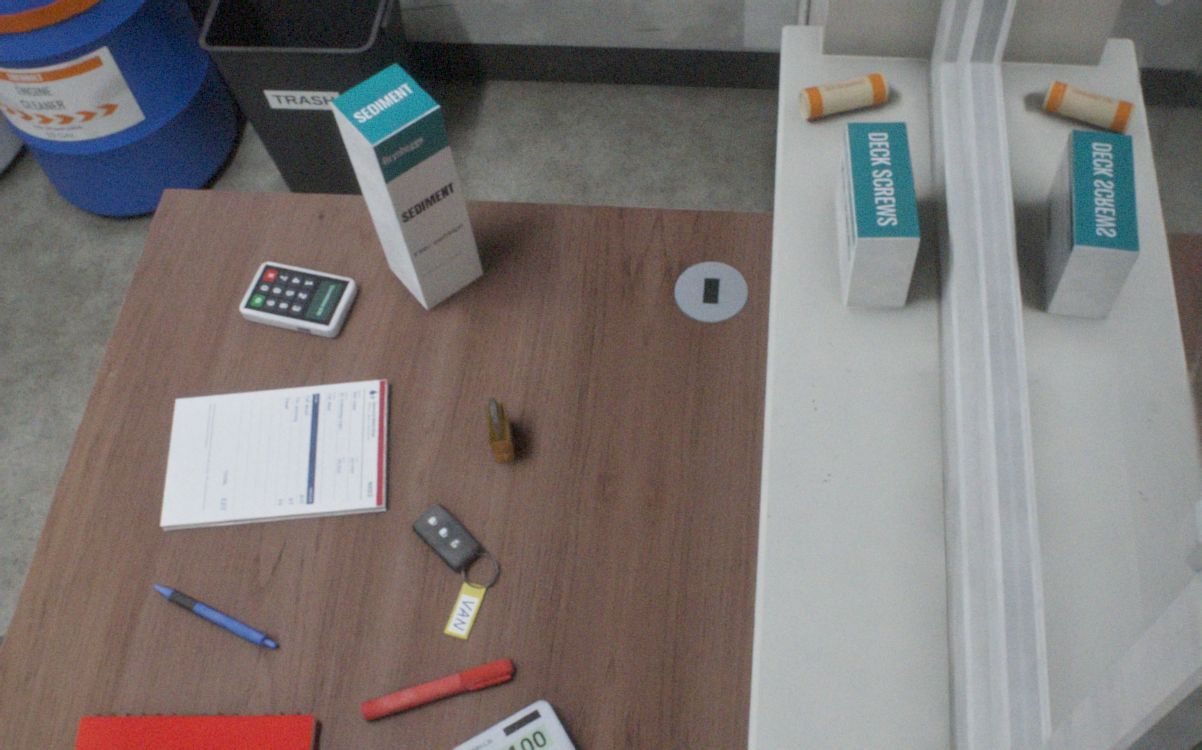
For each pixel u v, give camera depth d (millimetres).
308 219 1367
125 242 2330
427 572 1143
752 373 1235
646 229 1334
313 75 2030
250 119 2154
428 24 2381
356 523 1173
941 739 774
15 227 2365
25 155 2462
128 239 2333
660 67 2418
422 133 1106
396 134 1085
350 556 1156
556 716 1051
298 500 1177
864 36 1059
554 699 1076
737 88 2447
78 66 2007
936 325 932
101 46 2004
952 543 835
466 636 1107
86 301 2263
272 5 2188
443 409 1232
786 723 785
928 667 798
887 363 918
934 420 891
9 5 1877
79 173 2221
